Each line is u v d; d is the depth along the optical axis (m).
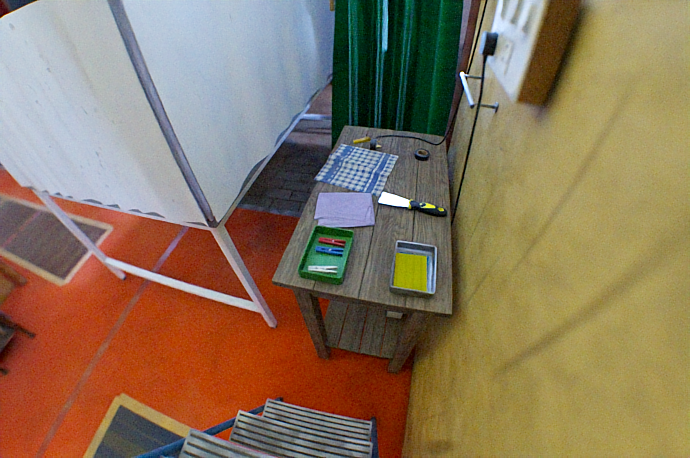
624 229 0.189
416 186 0.924
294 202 1.999
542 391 0.255
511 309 0.382
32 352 1.165
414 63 1.212
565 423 0.204
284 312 1.417
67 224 1.143
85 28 0.363
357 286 0.657
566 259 0.269
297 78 1.088
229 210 0.829
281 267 0.698
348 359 1.244
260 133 0.882
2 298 1.366
